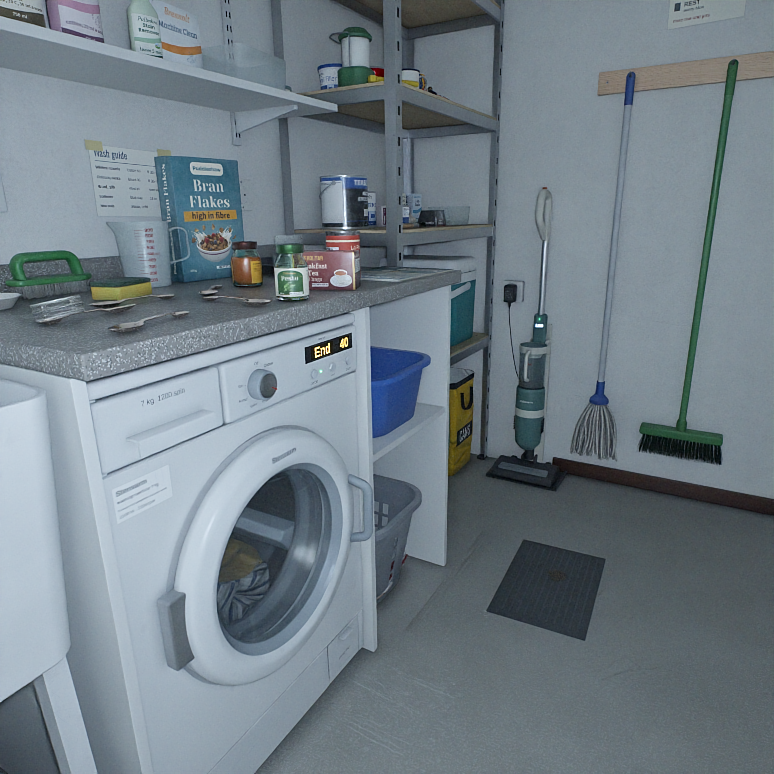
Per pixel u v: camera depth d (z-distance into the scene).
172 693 0.888
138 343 0.693
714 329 1.989
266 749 1.127
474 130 2.198
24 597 0.647
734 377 1.996
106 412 0.719
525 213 2.207
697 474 2.140
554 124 2.074
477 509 2.107
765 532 1.932
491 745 1.174
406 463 1.740
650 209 1.992
